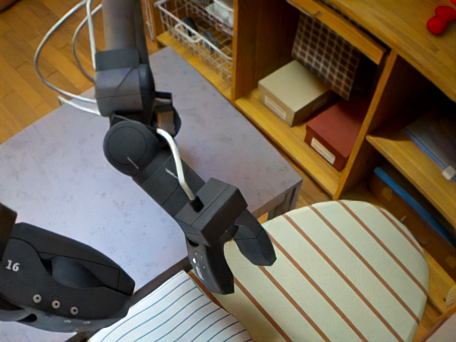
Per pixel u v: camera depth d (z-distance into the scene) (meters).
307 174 1.907
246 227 0.683
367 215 0.918
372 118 1.330
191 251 0.722
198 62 1.955
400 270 0.892
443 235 1.548
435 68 0.994
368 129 1.386
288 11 1.587
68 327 0.439
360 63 1.505
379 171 1.604
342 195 1.796
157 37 1.998
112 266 0.420
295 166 1.916
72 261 0.405
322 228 0.914
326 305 0.880
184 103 1.043
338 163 1.775
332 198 1.879
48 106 2.018
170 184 0.649
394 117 1.429
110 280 0.419
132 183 1.000
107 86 0.589
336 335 0.867
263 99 1.867
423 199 1.568
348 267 0.895
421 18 1.038
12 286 0.380
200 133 1.024
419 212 1.568
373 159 1.683
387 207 1.764
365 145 1.493
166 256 0.961
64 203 0.994
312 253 0.903
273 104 1.838
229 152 1.011
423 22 1.034
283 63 1.881
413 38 1.018
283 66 1.901
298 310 0.879
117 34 0.576
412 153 1.398
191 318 0.879
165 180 0.646
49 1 2.197
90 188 1.000
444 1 1.063
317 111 1.885
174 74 1.064
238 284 0.892
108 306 0.416
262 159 1.006
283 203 1.052
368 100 1.770
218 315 0.879
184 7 1.935
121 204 0.989
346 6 1.044
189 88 1.053
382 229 0.911
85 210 0.989
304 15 1.423
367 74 1.519
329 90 1.791
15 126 2.000
